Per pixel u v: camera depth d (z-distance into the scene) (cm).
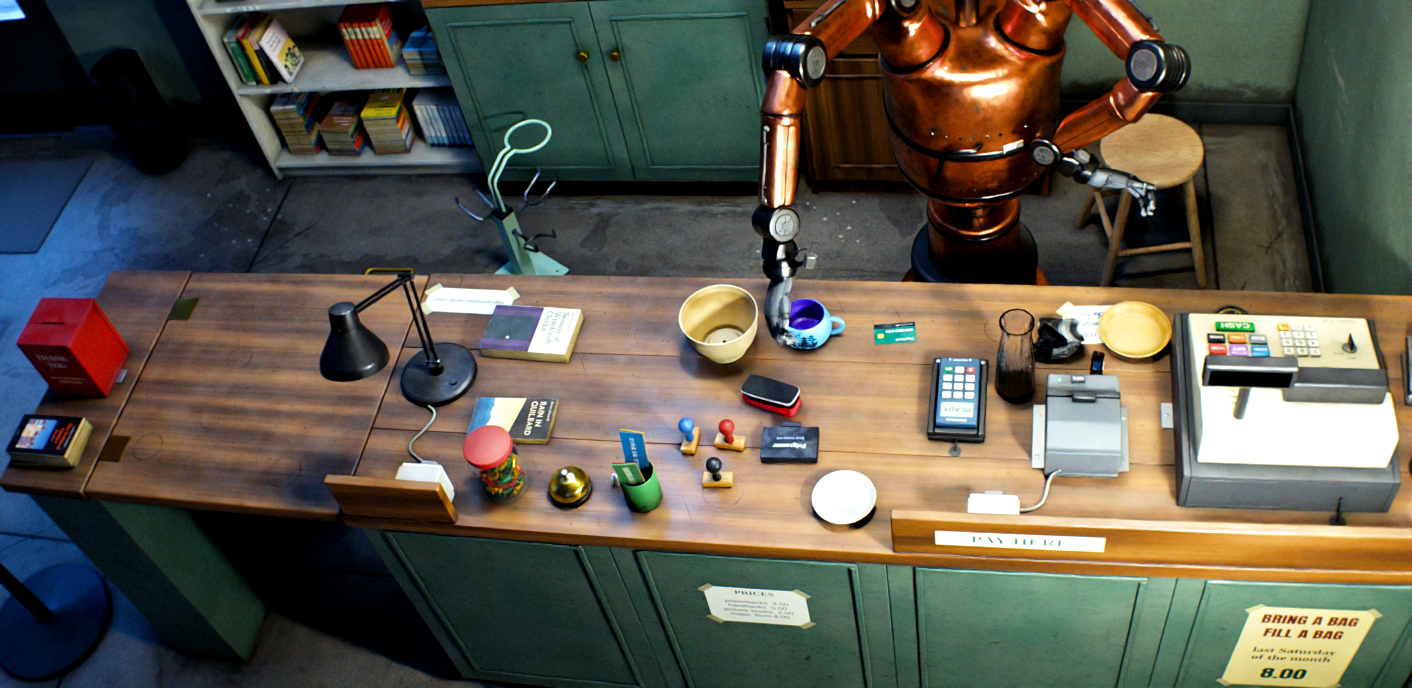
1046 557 240.5
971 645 277.6
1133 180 260.2
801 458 262.1
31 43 498.0
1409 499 235.3
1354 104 338.4
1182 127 372.4
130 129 488.5
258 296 318.5
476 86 420.0
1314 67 387.3
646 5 384.2
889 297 286.9
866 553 248.5
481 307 303.9
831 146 420.5
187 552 331.6
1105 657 273.1
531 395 285.1
